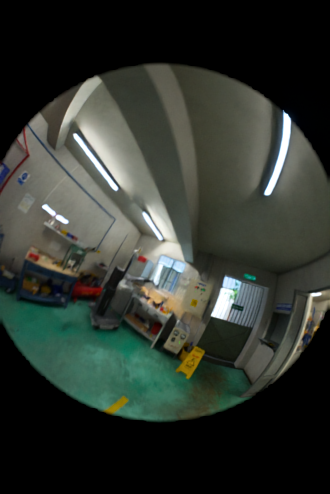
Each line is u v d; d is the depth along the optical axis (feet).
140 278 5.994
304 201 0.864
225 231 4.406
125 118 0.844
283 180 1.102
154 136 1.122
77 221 5.104
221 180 2.389
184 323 5.686
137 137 1.200
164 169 1.728
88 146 2.531
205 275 6.976
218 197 3.003
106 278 8.379
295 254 2.287
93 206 5.815
